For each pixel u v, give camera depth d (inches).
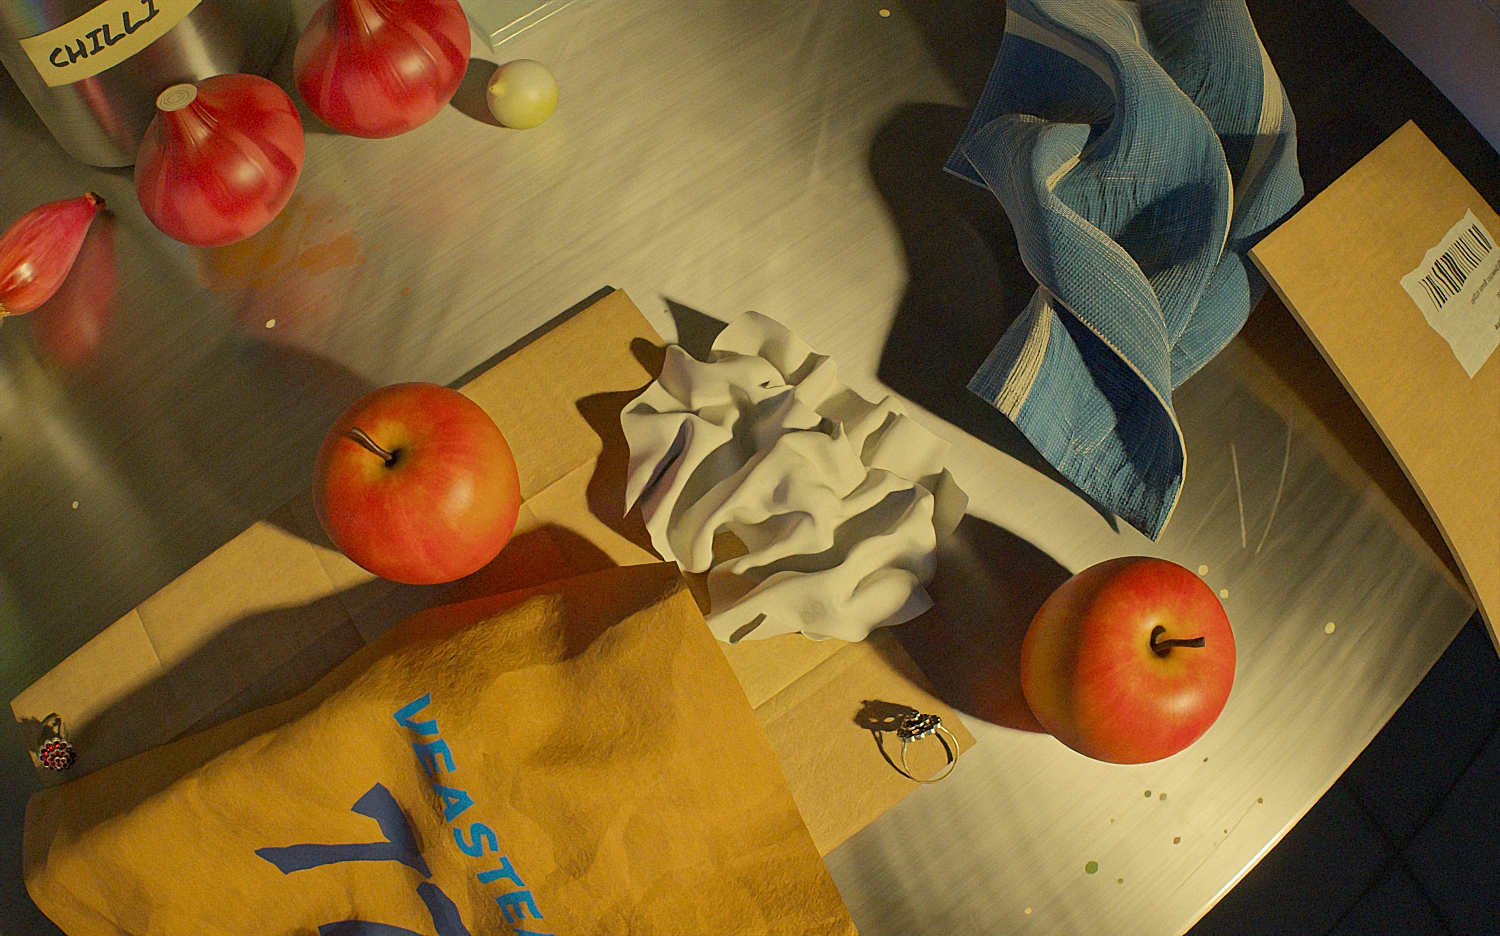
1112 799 13.89
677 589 13.36
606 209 17.54
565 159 17.95
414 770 12.82
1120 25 17.01
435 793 12.72
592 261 17.18
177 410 16.46
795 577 14.08
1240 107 17.05
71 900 12.49
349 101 16.23
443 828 12.73
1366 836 44.96
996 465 15.73
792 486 14.22
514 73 17.30
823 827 13.75
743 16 19.05
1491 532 14.68
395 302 17.03
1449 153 17.83
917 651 14.76
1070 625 12.56
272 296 17.17
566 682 13.25
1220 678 12.31
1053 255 15.06
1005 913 13.40
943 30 18.83
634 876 12.42
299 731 12.63
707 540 14.65
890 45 18.71
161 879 12.54
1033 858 13.65
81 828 12.62
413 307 16.98
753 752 12.97
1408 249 15.92
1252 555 15.08
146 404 16.52
